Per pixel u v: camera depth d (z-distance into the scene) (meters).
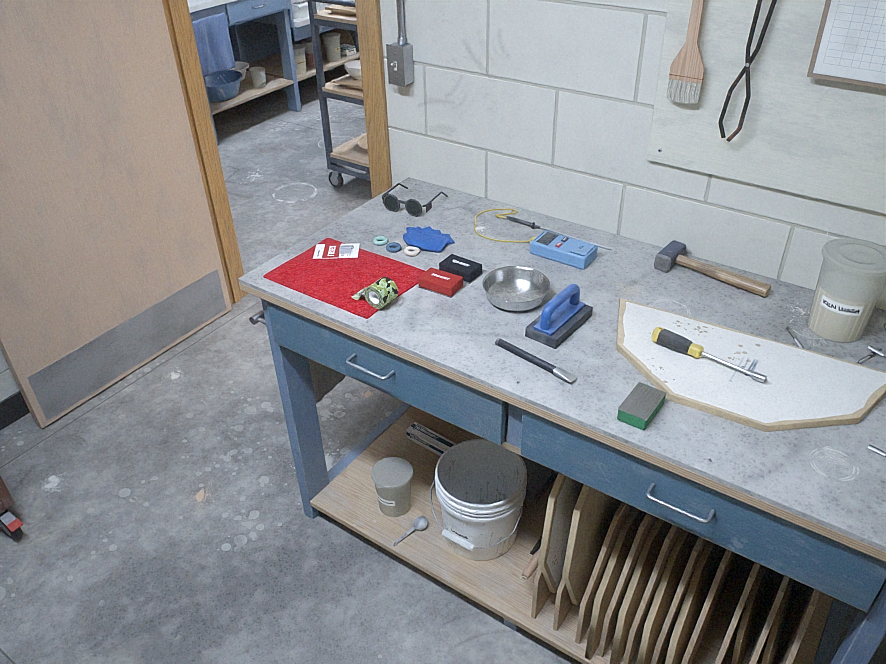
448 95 1.976
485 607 1.991
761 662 1.755
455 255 1.765
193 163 2.759
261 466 2.433
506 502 1.870
